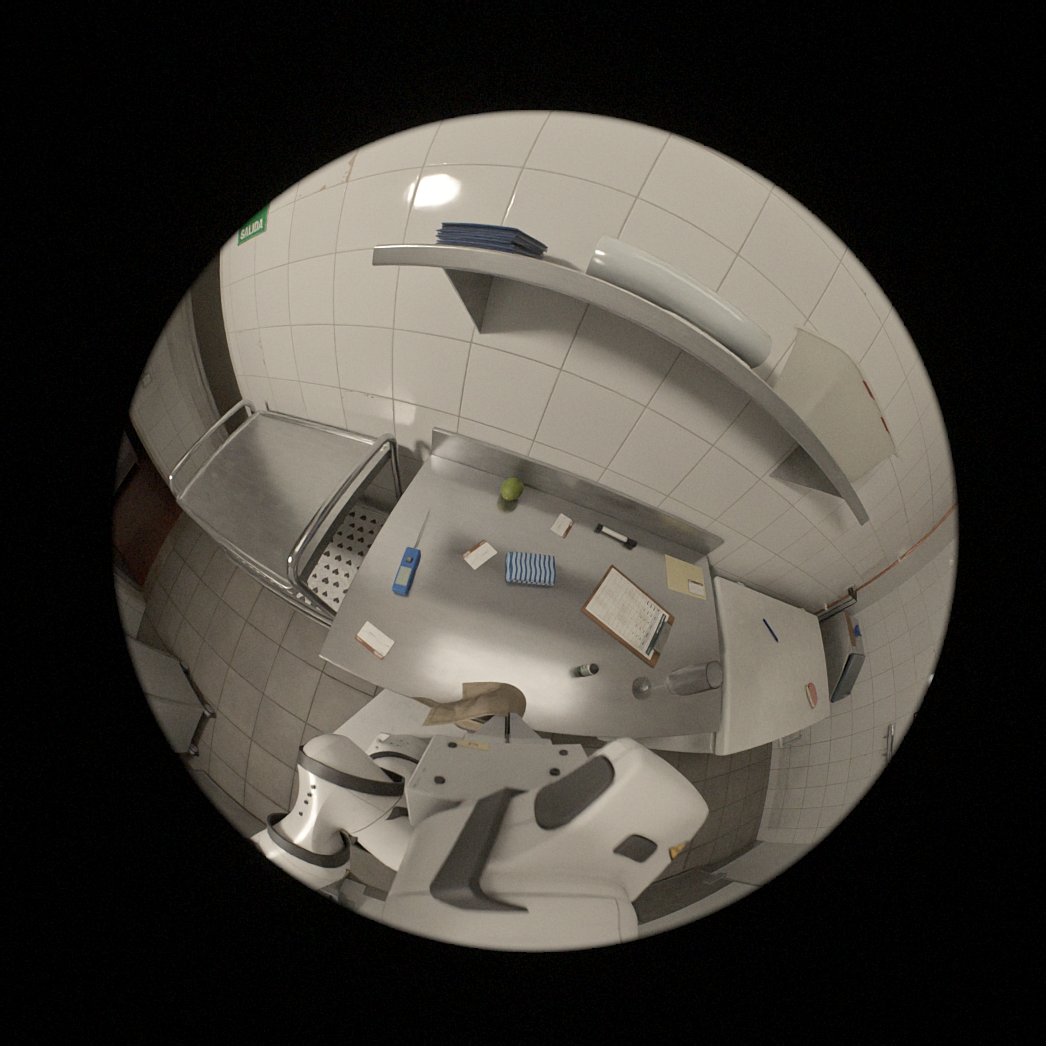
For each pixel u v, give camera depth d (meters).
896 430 0.239
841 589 0.852
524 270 0.189
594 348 0.453
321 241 0.229
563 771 0.122
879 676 0.590
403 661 0.429
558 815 0.051
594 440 0.630
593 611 0.599
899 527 0.426
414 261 0.179
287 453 0.565
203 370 0.547
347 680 0.971
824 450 0.237
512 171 0.165
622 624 0.600
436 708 0.261
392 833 0.142
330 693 0.900
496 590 0.568
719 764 1.126
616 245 0.207
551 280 0.195
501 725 0.197
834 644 0.896
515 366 0.514
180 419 0.577
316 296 0.354
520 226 0.268
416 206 0.217
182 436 0.646
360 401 0.627
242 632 0.824
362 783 0.174
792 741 0.513
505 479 0.756
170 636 0.482
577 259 0.312
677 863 0.621
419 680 0.419
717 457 0.574
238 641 0.786
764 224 0.122
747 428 0.487
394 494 0.947
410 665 0.429
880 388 0.210
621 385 0.504
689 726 0.487
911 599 0.508
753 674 0.636
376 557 0.522
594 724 0.455
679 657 0.594
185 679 0.406
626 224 0.235
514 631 0.529
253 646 0.823
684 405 0.499
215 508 0.391
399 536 0.566
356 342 0.478
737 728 0.514
